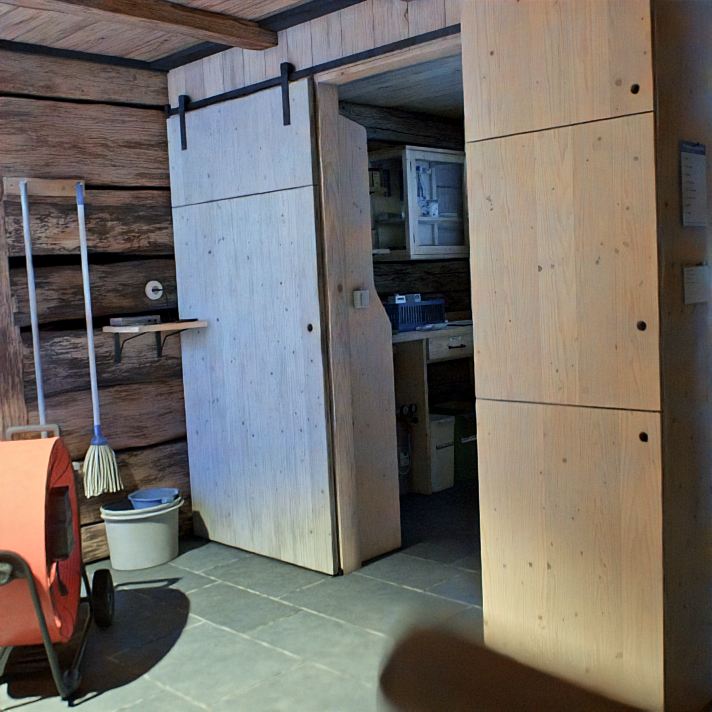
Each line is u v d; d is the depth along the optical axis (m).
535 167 2.316
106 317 3.955
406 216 4.895
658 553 2.177
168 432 4.210
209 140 3.885
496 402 2.478
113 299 3.977
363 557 3.788
